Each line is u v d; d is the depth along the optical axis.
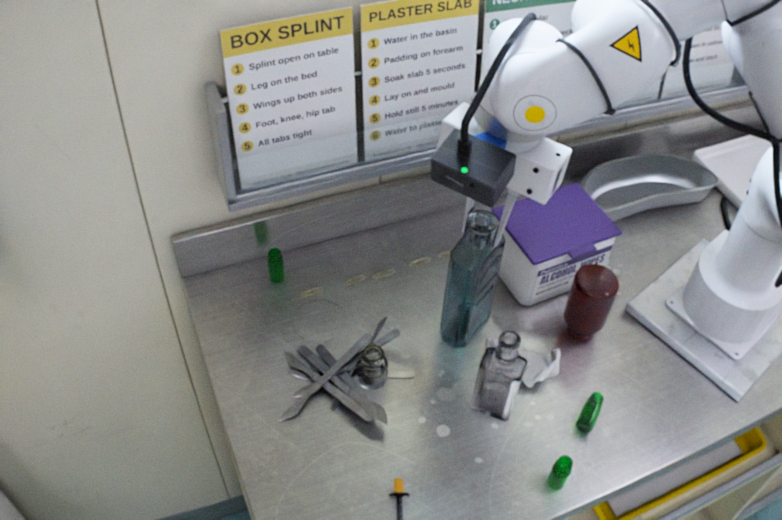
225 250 0.985
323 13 0.790
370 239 1.055
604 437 0.847
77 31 0.708
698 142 1.242
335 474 0.802
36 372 1.021
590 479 0.808
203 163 0.894
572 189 1.010
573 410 0.873
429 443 0.835
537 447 0.836
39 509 1.268
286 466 0.806
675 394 0.892
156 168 0.870
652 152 1.208
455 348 0.930
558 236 0.945
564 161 0.737
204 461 1.361
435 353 0.924
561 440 0.843
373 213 1.048
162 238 0.949
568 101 0.625
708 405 0.881
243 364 0.898
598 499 0.795
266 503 0.773
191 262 0.975
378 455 0.822
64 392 1.075
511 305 0.983
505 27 0.673
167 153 0.862
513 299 0.990
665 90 1.067
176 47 0.771
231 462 1.400
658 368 0.919
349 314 0.960
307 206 0.994
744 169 1.211
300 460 0.812
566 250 0.929
